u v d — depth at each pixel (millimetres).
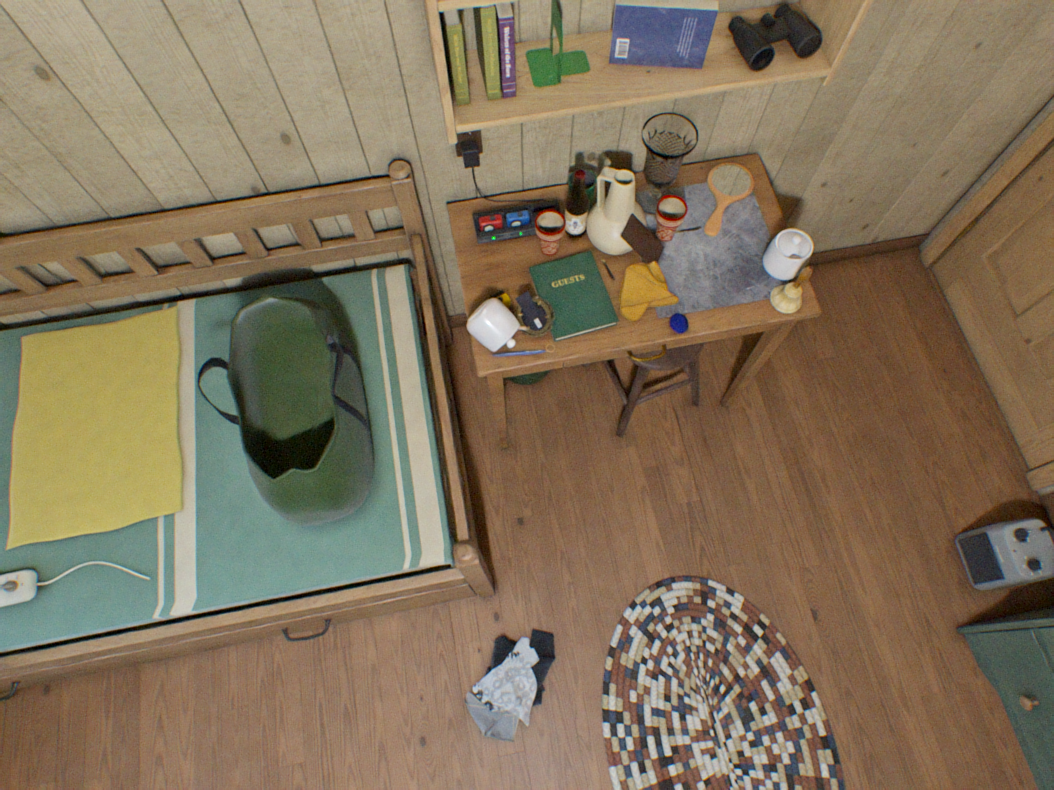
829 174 2159
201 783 2025
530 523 2311
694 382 2302
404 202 1777
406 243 1963
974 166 2277
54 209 1669
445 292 2365
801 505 2329
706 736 2059
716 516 2316
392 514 1744
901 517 2312
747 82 1437
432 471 1792
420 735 2070
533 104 1415
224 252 1941
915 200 2404
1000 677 2003
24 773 2037
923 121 2005
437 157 1757
